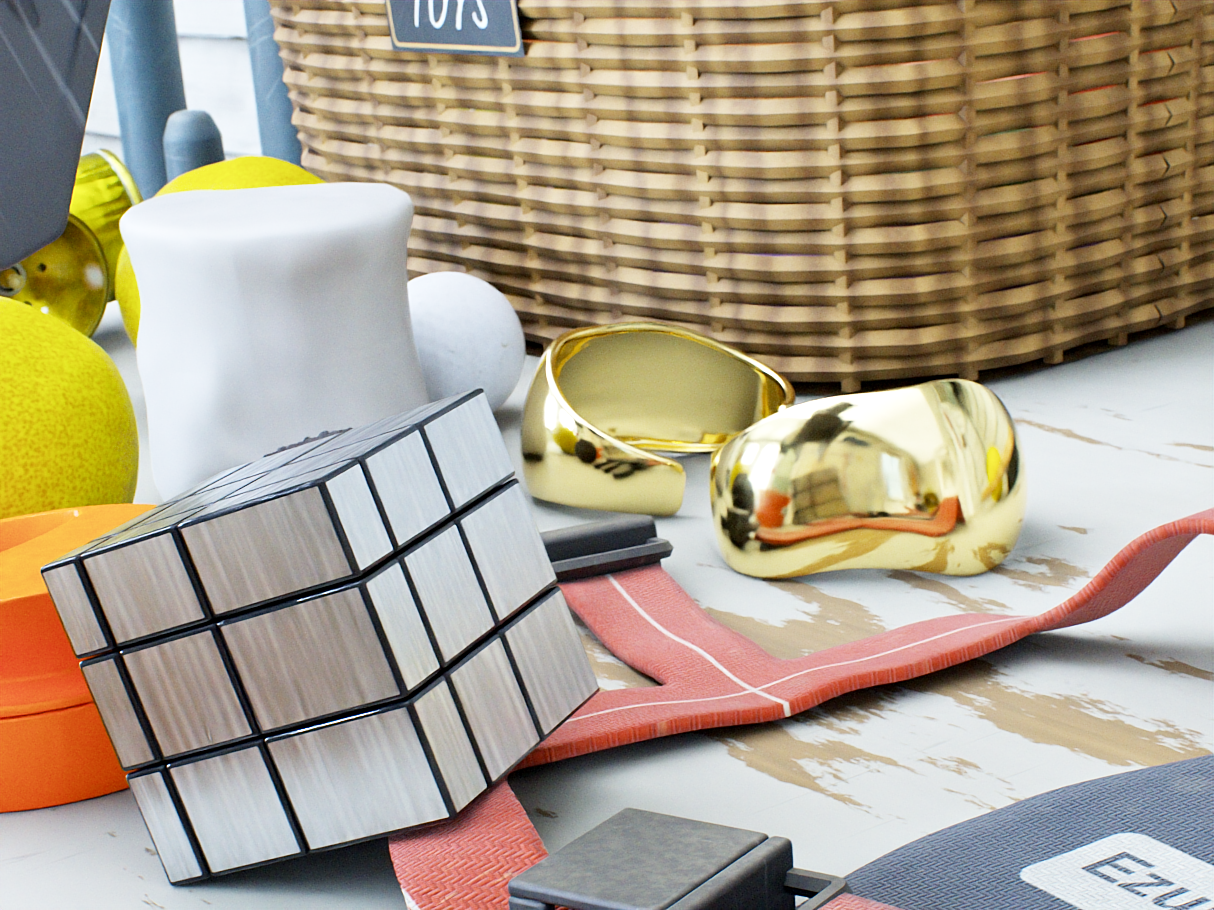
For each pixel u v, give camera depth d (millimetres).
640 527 553
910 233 678
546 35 732
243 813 409
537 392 609
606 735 452
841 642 507
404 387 640
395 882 414
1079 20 681
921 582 539
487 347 687
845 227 682
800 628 517
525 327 785
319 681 396
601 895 363
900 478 533
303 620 394
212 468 626
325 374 621
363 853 426
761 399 644
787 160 680
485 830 395
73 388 547
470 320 686
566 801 440
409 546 404
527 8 731
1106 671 478
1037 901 379
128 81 1353
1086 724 453
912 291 683
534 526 438
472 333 686
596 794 442
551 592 438
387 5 787
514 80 749
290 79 867
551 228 759
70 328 573
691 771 448
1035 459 623
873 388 703
